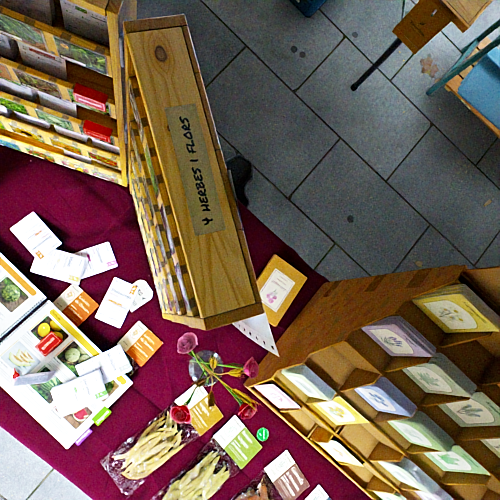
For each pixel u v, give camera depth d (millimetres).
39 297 1260
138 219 1342
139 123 687
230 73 2258
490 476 1085
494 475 1079
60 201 1320
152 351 1331
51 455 1253
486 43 2431
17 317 1244
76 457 1265
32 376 1140
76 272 1293
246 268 576
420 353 952
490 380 944
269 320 1376
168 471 1313
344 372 1159
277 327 1423
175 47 582
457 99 2529
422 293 897
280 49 2328
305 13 2344
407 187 2411
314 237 2271
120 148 1041
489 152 2540
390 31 2478
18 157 1307
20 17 652
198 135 577
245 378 1386
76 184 1334
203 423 1342
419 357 975
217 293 563
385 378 1043
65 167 1332
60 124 1001
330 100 2362
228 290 567
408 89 2468
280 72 2316
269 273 1391
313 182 2298
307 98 2335
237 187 2191
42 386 1239
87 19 673
